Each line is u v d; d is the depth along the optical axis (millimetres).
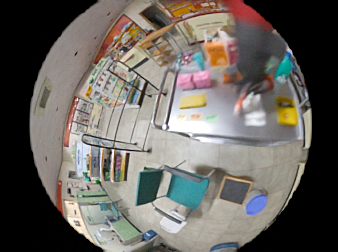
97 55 3726
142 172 586
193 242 515
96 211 1005
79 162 1073
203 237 523
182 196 705
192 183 705
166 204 1173
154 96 2059
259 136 225
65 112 2705
